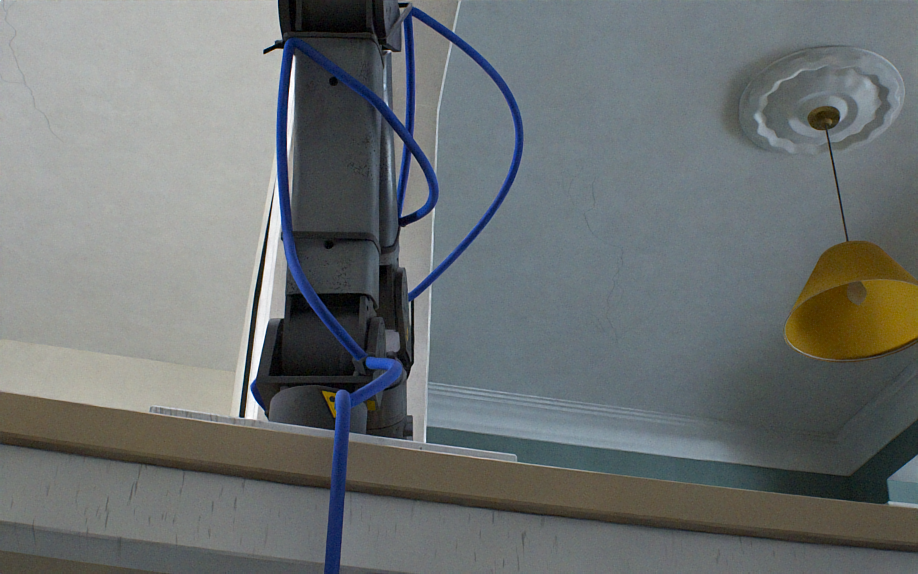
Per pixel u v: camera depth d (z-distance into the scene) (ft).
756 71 11.430
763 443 17.808
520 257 14.142
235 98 11.914
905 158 12.443
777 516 2.345
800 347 10.894
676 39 11.108
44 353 16.033
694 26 10.959
